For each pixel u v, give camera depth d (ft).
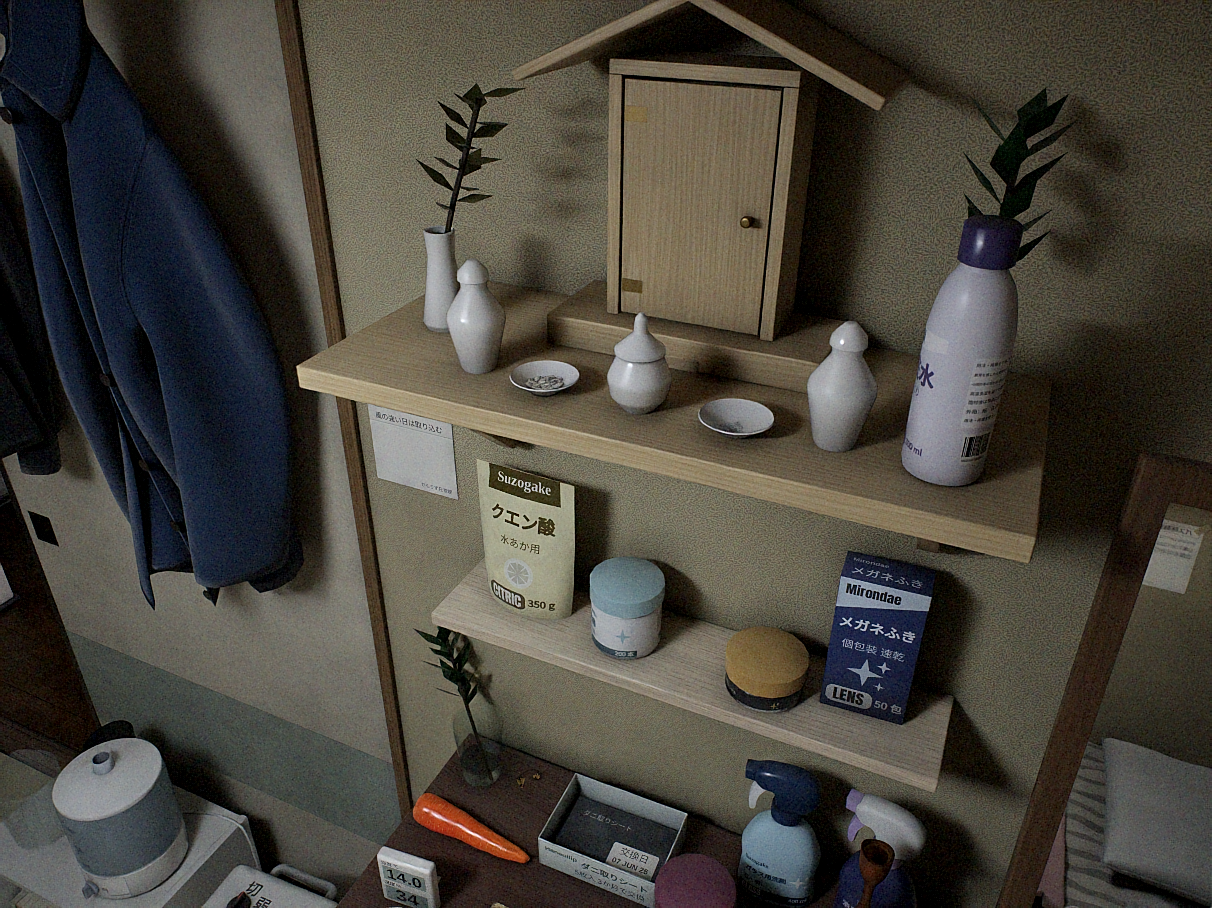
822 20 2.514
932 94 2.483
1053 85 2.357
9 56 3.001
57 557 5.812
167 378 3.625
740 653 3.290
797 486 2.182
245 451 3.960
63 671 8.360
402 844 4.060
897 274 2.740
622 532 3.653
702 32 2.661
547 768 4.426
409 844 4.060
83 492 5.332
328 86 3.284
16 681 8.248
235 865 5.862
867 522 2.146
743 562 3.467
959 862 3.693
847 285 2.819
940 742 3.145
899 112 2.537
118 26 3.648
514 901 3.830
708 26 2.647
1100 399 2.657
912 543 3.128
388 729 4.943
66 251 3.342
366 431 4.009
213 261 3.422
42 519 5.717
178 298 3.628
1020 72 2.374
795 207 2.549
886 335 2.838
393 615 4.520
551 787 4.330
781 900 3.789
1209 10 2.158
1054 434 2.759
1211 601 2.204
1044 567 2.965
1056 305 2.592
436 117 3.157
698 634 3.608
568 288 3.245
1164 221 2.390
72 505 5.449
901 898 3.444
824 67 2.146
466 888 3.879
